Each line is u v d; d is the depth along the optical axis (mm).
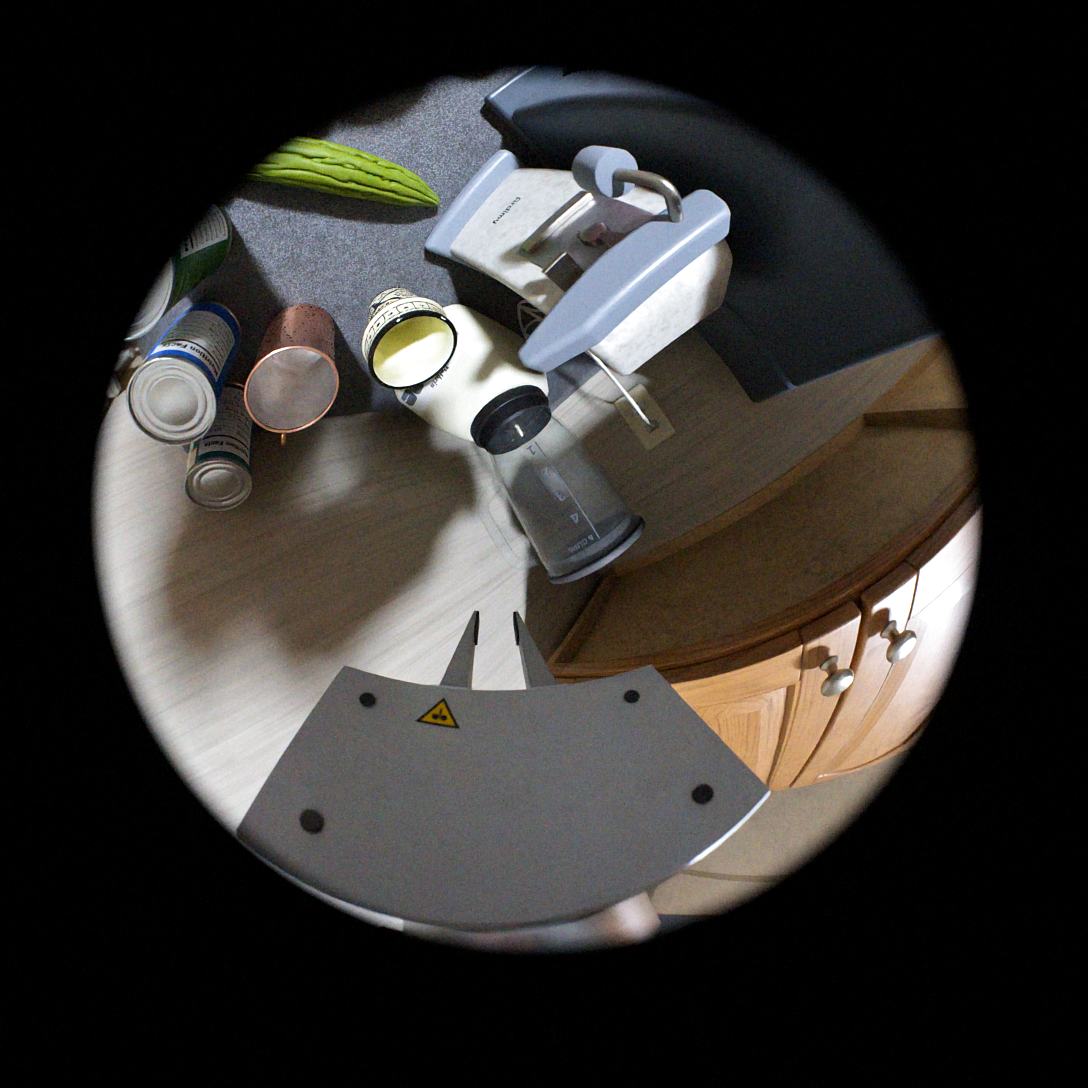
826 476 138
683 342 263
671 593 280
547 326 71
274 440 144
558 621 356
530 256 73
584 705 57
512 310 240
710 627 167
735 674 91
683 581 284
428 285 138
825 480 138
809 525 133
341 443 228
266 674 58
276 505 135
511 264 81
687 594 250
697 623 188
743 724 84
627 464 404
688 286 54
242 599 70
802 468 193
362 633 162
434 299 161
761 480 259
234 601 61
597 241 50
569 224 51
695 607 215
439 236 78
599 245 53
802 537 135
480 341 196
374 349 103
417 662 187
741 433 261
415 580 237
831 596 53
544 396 268
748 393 161
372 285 98
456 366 213
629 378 347
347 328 123
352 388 199
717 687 101
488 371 215
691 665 129
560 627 352
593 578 481
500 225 67
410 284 125
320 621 133
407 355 163
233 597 62
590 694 62
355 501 220
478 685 215
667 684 60
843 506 88
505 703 57
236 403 56
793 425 189
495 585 313
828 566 79
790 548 145
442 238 81
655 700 53
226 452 51
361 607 175
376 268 84
